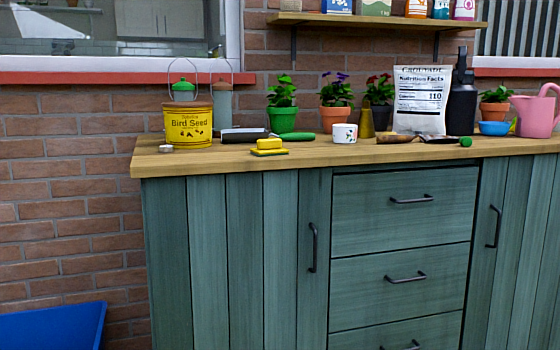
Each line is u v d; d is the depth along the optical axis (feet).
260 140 3.675
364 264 4.140
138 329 5.506
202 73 4.891
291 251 3.874
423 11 5.276
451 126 4.918
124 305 5.394
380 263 4.193
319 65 5.436
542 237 4.761
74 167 4.857
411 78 4.851
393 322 4.423
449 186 4.231
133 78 4.688
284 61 5.290
